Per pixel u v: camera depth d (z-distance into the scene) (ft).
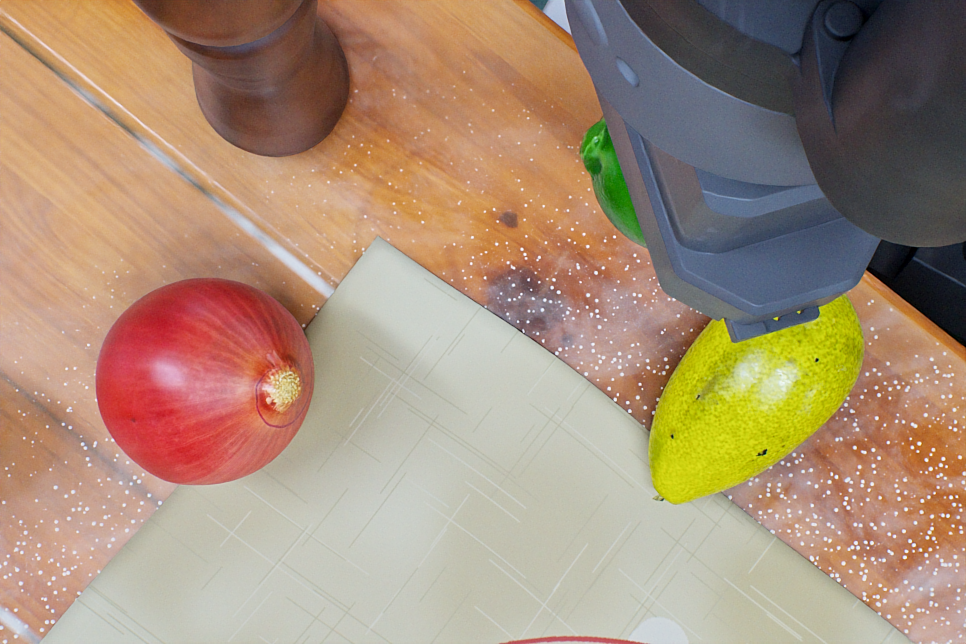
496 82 1.633
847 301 1.478
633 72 0.792
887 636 1.592
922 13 0.488
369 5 1.634
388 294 1.598
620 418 1.599
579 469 1.591
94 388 1.575
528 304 1.610
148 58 1.615
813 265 1.018
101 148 1.601
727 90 0.707
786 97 0.687
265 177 1.608
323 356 1.588
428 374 1.592
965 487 1.616
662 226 1.027
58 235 1.589
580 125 1.633
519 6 1.643
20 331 1.577
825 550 1.601
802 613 1.589
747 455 1.466
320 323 1.591
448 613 1.567
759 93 0.693
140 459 1.398
